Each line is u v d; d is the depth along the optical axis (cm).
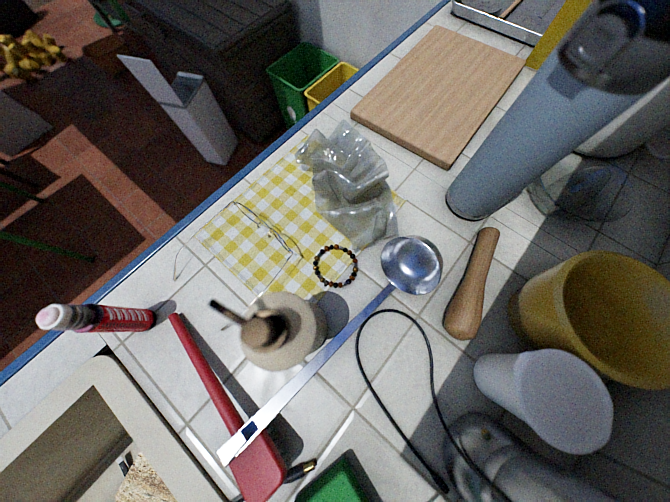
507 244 33.6
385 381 27.9
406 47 48.8
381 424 26.4
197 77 116.3
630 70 14.6
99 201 142.5
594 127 18.4
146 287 32.1
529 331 25.3
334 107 43.2
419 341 29.3
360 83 45.3
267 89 132.0
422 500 24.1
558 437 18.3
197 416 26.9
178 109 112.4
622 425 23.8
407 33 50.3
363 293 31.5
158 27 117.9
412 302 31.0
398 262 32.3
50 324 20.2
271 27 112.1
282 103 132.9
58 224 137.5
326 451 25.6
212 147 135.1
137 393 27.2
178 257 33.6
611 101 16.3
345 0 100.0
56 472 33.1
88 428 32.5
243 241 34.2
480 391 27.4
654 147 39.2
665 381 19.0
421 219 35.2
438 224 34.8
